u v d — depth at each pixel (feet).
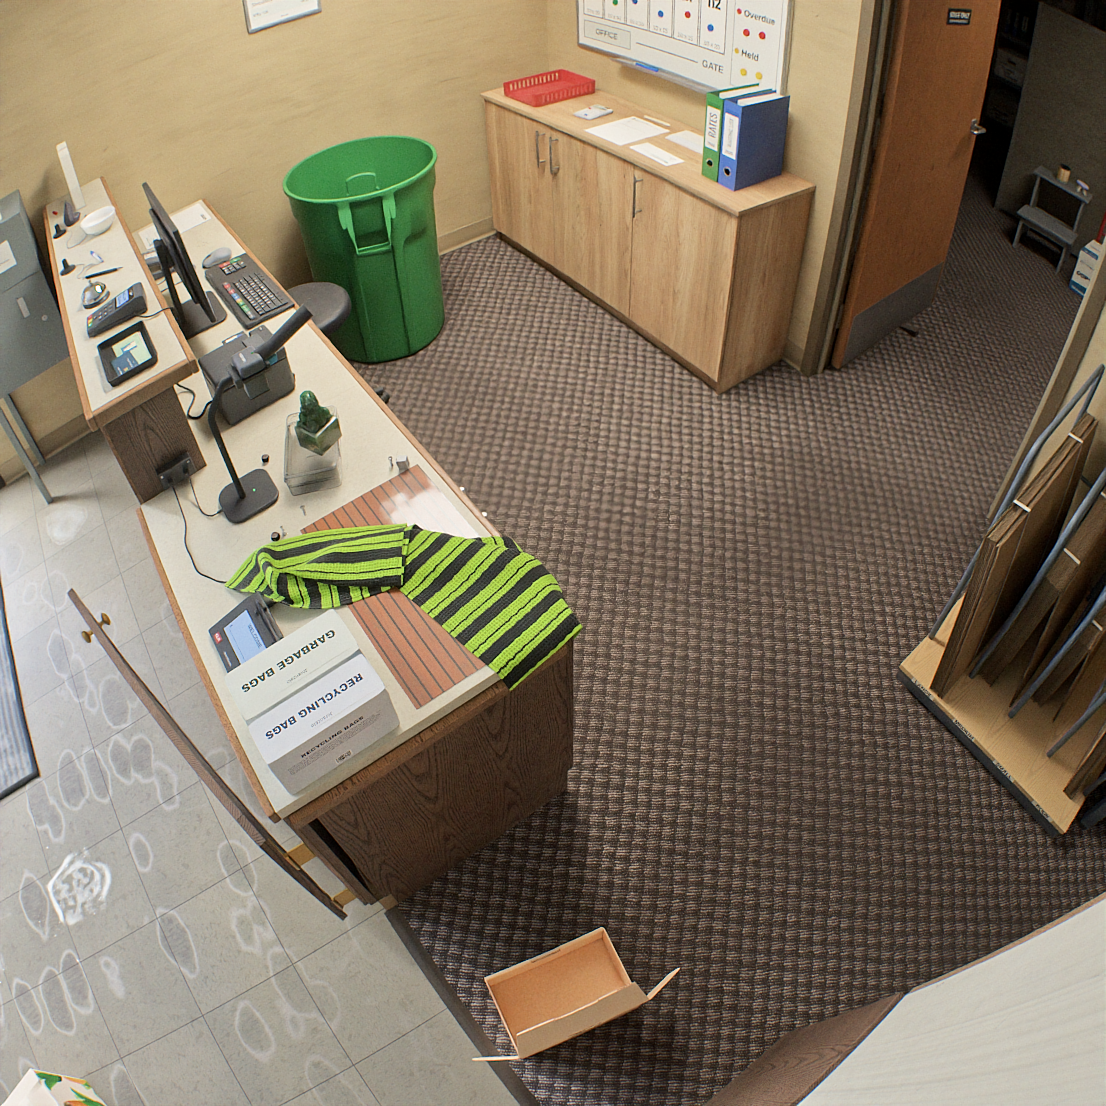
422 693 4.320
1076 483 6.508
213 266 7.582
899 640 7.237
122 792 6.451
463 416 9.499
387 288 9.367
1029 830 5.806
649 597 7.720
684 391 9.660
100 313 5.235
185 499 5.363
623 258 9.703
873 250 8.534
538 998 5.341
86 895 5.754
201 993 5.282
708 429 9.209
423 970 5.508
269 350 4.660
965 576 6.128
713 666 7.192
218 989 5.320
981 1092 1.369
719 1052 4.969
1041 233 11.842
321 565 4.793
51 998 5.056
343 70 8.928
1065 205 12.013
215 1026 5.105
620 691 7.077
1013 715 6.213
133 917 5.668
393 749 4.226
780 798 6.316
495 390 9.785
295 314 4.662
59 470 9.363
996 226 13.099
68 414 9.443
